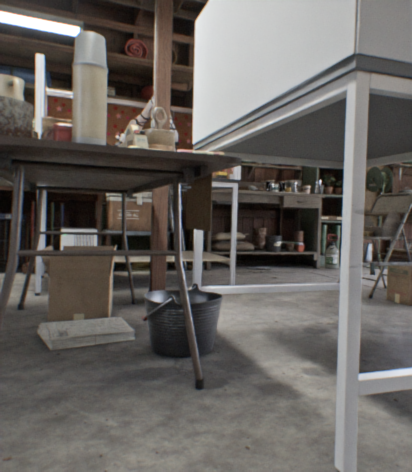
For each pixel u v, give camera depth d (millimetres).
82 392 1442
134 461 1052
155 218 2899
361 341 2147
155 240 2902
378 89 995
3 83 1339
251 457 1081
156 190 2896
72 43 4756
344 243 997
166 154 1264
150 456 1074
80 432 1183
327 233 6115
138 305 2829
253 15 1494
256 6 1471
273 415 1311
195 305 1772
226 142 1777
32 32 4673
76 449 1100
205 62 2025
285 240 5873
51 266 2229
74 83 1224
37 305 2751
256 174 5688
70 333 1962
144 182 2255
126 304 2850
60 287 2251
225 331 2249
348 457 990
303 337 2182
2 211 4550
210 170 1569
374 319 2640
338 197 5816
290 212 5837
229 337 2139
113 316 2507
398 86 1013
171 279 4023
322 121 1485
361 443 1168
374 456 1107
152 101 3636
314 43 1111
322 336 2213
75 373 1609
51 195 4677
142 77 4994
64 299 2257
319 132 1671
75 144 1173
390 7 979
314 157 2338
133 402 1374
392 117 1403
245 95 1547
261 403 1392
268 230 5776
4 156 1274
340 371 1002
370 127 1559
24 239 4473
